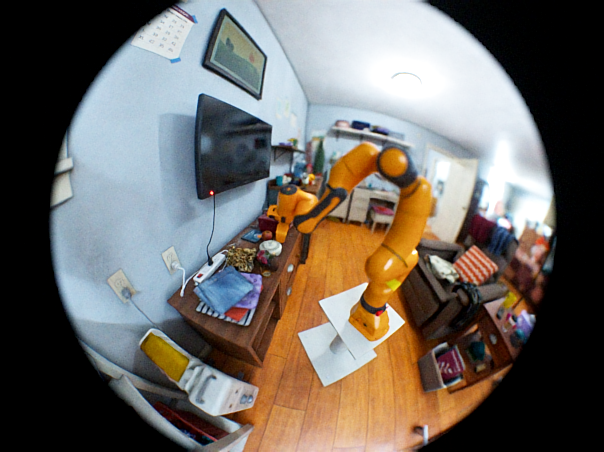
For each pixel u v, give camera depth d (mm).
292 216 663
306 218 529
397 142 2224
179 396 206
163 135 310
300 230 567
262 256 677
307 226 547
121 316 170
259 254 683
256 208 1257
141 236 306
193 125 428
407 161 269
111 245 185
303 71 1240
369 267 403
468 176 1633
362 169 405
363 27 379
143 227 313
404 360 604
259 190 1252
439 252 1069
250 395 319
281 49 779
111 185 170
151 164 303
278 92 1086
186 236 538
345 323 540
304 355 737
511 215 1484
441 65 396
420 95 1064
